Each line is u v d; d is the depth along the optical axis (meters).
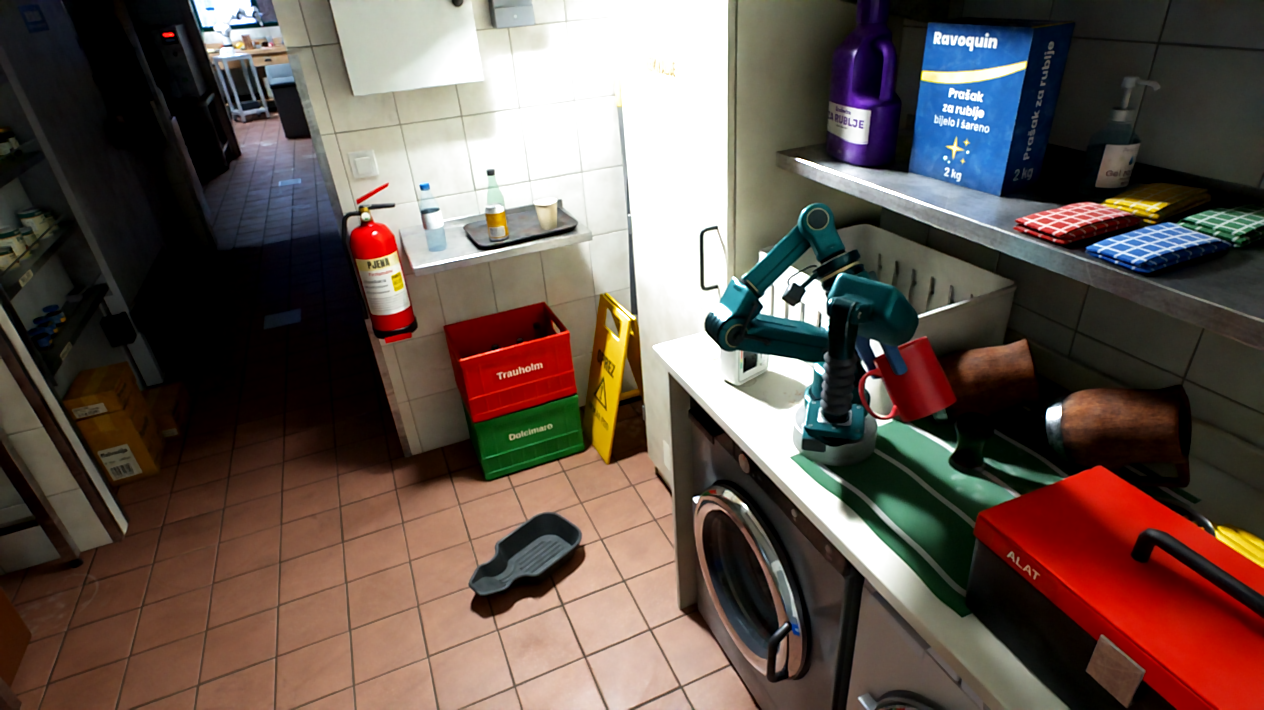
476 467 2.718
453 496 2.574
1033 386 1.159
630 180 2.049
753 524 1.433
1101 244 0.897
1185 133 1.078
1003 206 1.089
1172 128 1.093
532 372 2.502
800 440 1.222
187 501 2.639
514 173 2.477
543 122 2.441
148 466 2.761
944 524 1.066
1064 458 1.134
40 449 2.232
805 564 1.332
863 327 0.739
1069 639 0.769
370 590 2.202
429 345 2.629
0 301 2.097
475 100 2.316
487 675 1.910
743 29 1.381
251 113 10.035
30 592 2.277
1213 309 0.772
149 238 3.807
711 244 1.667
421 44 2.078
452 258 2.193
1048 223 0.962
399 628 2.066
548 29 2.314
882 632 1.177
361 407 3.150
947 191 1.171
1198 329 1.131
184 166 4.904
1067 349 1.361
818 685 1.413
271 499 2.620
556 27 2.321
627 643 1.974
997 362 1.182
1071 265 0.916
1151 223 0.983
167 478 2.772
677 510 1.870
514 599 2.135
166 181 4.850
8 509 2.270
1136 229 0.973
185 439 3.010
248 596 2.208
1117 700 0.729
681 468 1.807
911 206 1.154
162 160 4.834
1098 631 0.729
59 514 2.343
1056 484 0.890
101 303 3.150
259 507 2.583
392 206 2.248
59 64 3.183
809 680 1.446
